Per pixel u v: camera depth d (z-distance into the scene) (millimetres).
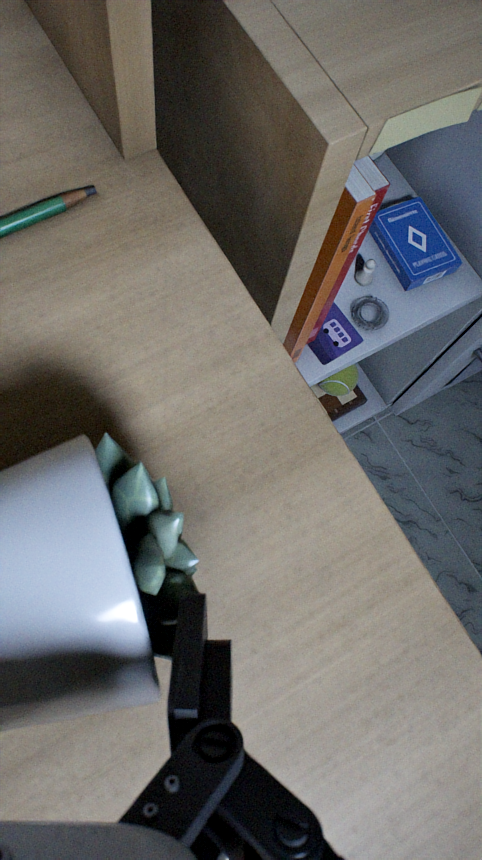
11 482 161
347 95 229
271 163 267
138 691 156
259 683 218
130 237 271
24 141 282
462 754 216
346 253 421
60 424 241
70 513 150
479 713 221
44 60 298
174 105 332
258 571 230
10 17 305
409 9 247
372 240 655
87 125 288
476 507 1023
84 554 145
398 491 1019
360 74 233
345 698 219
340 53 236
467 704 222
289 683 219
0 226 259
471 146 581
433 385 891
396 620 229
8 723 154
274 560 232
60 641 144
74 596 144
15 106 288
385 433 1051
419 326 633
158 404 247
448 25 246
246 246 335
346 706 218
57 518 149
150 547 158
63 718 160
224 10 242
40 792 201
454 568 987
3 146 280
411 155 660
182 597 165
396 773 212
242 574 229
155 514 170
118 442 241
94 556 146
